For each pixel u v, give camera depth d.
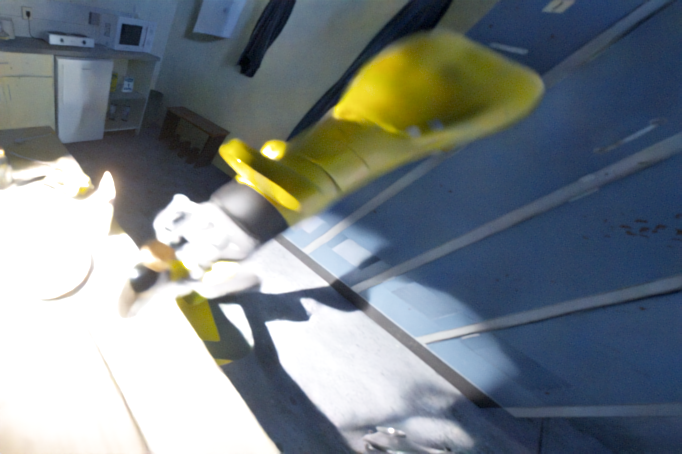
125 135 2.777
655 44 0.621
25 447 0.293
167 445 0.322
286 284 1.417
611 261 0.722
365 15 1.330
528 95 0.155
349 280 1.323
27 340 0.384
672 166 0.632
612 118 0.681
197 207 0.274
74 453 0.295
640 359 0.715
